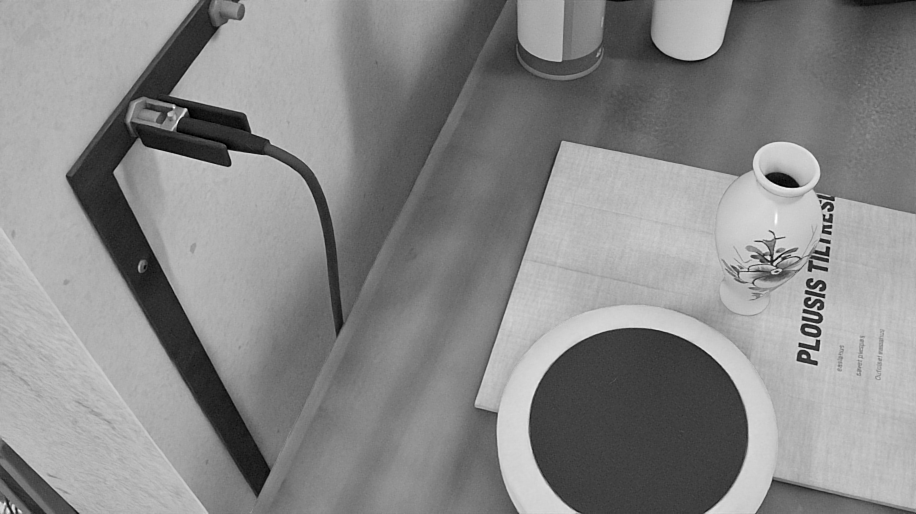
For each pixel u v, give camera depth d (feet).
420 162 3.251
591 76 2.301
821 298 1.891
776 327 1.858
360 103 2.606
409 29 2.813
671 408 1.645
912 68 2.274
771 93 2.243
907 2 2.418
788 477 1.678
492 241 2.032
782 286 1.912
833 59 2.301
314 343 2.744
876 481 1.662
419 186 2.129
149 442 2.007
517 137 2.198
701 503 1.554
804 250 1.641
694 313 1.887
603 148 2.166
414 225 2.067
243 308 2.245
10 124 1.336
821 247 1.962
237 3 1.748
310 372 2.771
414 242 2.041
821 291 1.900
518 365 1.723
